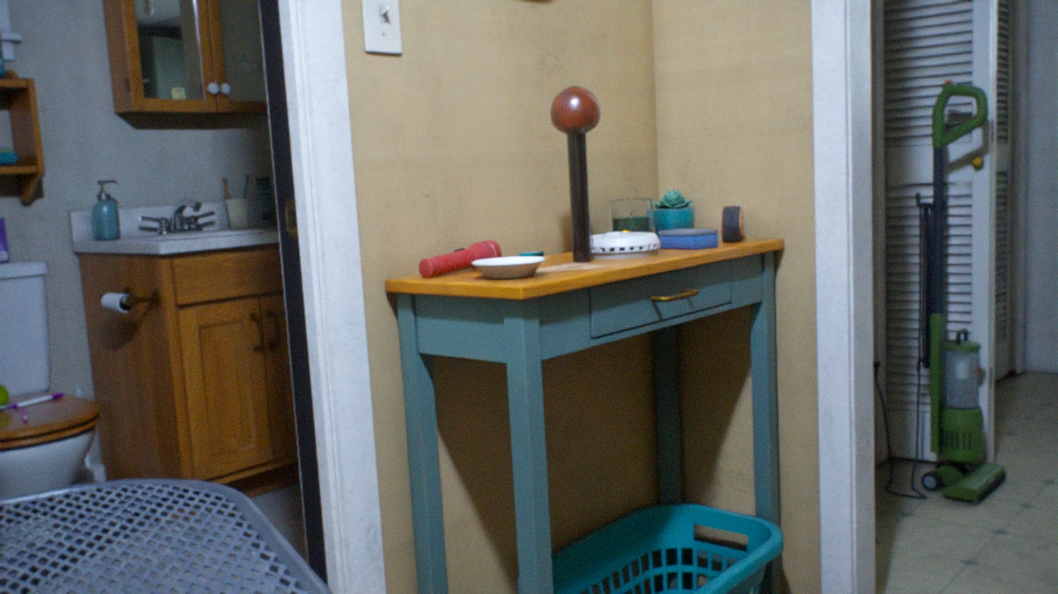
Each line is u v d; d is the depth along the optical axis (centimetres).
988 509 257.6
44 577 59.6
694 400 205.3
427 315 146.5
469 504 165.9
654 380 206.3
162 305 269.4
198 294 273.5
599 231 189.7
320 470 145.1
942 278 270.6
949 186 284.6
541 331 136.8
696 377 204.2
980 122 258.0
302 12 136.0
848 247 177.8
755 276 182.1
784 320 189.0
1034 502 260.9
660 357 202.3
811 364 186.4
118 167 310.7
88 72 302.3
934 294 271.9
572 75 181.4
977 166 275.2
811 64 178.5
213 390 278.8
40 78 291.7
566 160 181.2
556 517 183.7
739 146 190.5
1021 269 402.3
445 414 160.7
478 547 168.1
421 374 149.7
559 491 184.0
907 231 292.1
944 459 294.2
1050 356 406.5
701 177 197.1
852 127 175.6
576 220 157.4
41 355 276.2
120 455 299.7
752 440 197.3
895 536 242.9
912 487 275.6
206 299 275.4
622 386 197.7
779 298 189.1
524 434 135.3
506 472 172.6
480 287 135.2
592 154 187.0
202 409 276.0
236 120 341.4
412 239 153.6
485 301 137.8
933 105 282.7
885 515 257.4
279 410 295.3
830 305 180.7
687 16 194.3
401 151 151.1
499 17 166.1
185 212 326.1
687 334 204.3
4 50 282.7
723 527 193.7
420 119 153.8
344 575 146.5
